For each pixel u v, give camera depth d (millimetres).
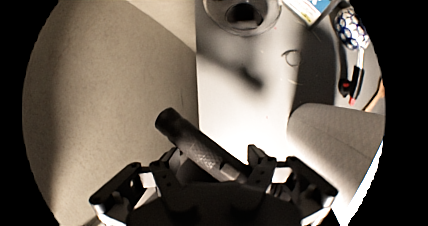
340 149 72
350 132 66
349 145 60
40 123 81
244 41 252
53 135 108
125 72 291
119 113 277
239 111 274
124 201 55
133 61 315
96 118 212
